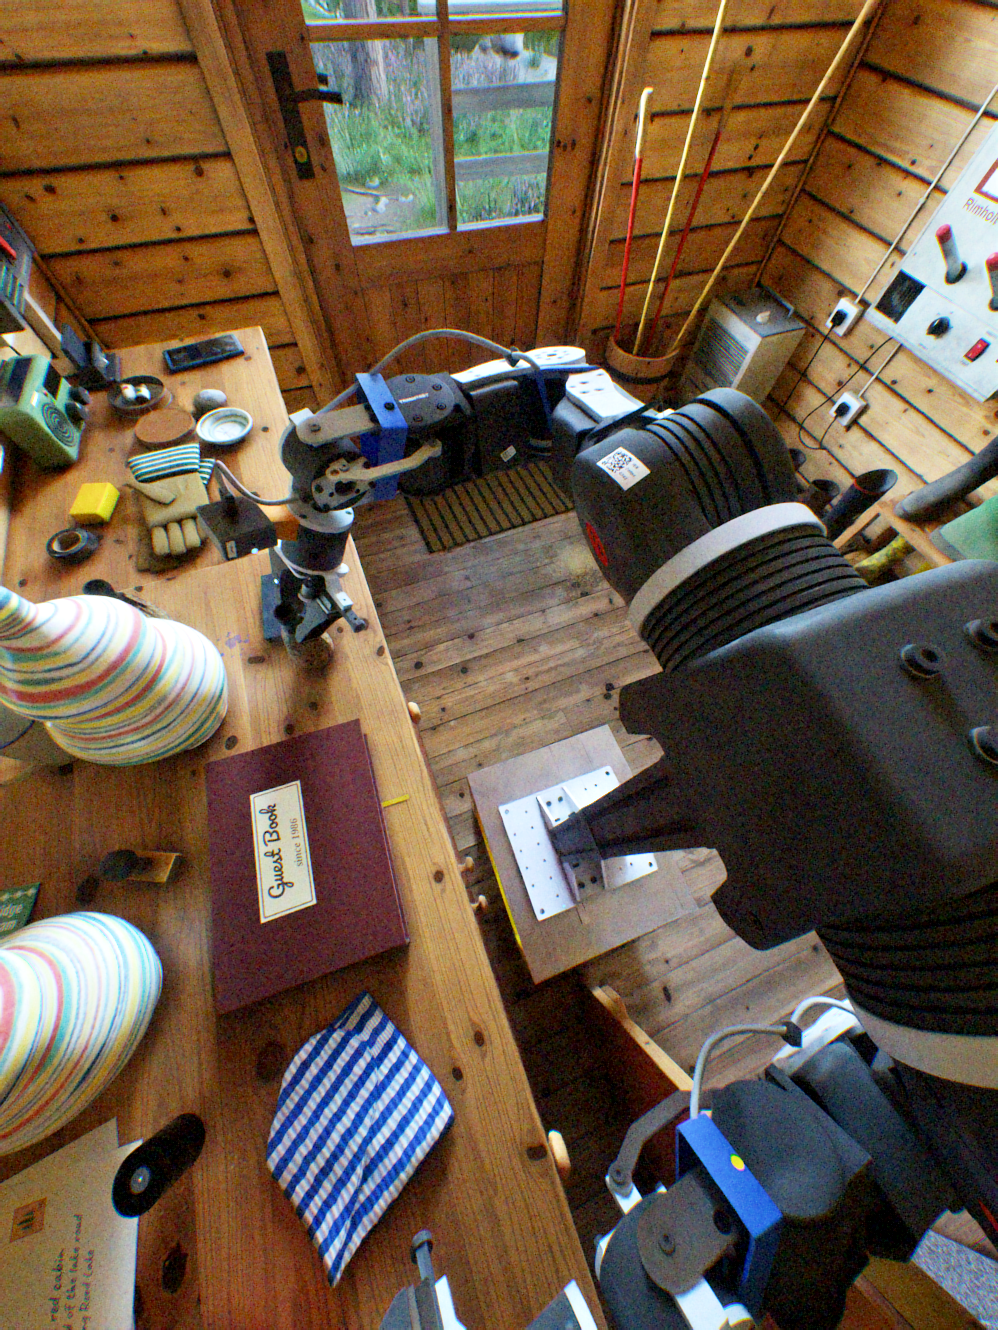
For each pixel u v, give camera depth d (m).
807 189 1.565
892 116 1.308
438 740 1.384
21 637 0.324
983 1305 0.886
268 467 0.789
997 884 0.138
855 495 1.519
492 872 1.220
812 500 1.696
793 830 0.165
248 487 0.766
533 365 0.349
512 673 1.498
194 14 0.873
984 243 1.146
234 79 0.960
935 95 1.226
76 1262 0.325
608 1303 0.222
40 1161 0.348
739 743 0.180
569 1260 0.334
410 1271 0.329
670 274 1.603
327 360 1.492
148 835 0.458
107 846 0.452
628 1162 0.255
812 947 1.164
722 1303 0.202
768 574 0.188
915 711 0.137
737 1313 0.201
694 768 0.219
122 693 0.370
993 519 1.142
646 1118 0.275
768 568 0.188
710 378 1.894
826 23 1.247
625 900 0.783
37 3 0.813
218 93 0.960
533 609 1.617
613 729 1.419
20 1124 0.284
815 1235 0.215
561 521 1.817
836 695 0.139
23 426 0.697
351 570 0.619
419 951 0.419
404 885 0.444
